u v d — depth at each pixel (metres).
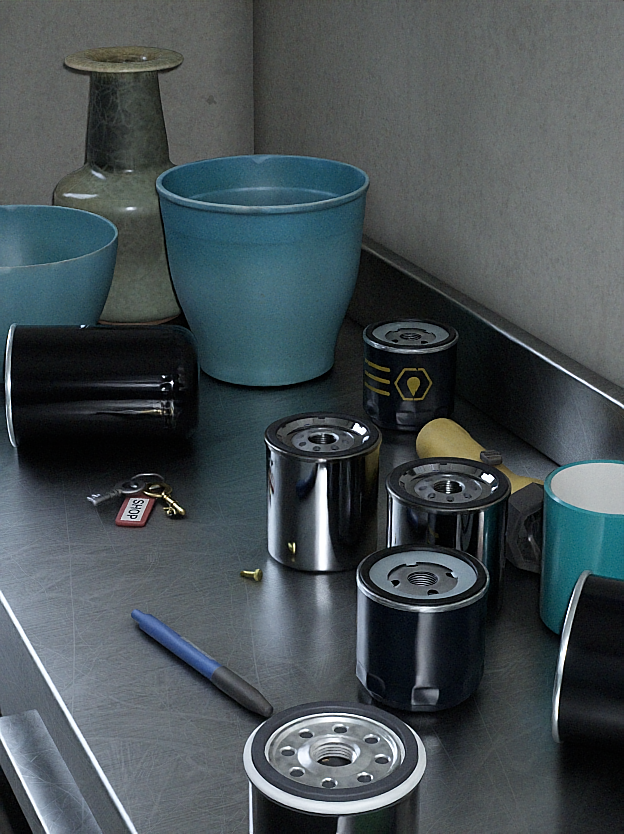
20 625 1.015
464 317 1.336
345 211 1.327
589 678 0.844
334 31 1.523
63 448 1.266
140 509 1.160
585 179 1.177
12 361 1.217
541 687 0.951
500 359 1.292
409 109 1.410
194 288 1.348
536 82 1.216
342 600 1.046
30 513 1.161
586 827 0.829
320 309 1.352
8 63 1.610
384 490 1.198
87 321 1.370
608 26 1.120
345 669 0.969
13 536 1.128
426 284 1.392
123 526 1.142
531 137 1.235
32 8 1.600
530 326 1.281
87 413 1.223
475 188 1.326
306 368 1.385
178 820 0.834
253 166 1.454
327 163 1.434
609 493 1.030
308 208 1.297
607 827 0.829
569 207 1.202
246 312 1.336
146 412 1.225
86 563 1.091
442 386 1.284
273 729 0.722
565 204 1.206
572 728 0.860
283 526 1.076
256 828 0.705
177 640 0.979
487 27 1.268
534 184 1.242
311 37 1.572
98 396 1.219
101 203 1.456
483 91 1.290
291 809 0.679
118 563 1.092
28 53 1.614
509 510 1.068
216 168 1.443
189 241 1.330
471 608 0.903
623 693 0.839
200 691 0.946
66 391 1.217
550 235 1.232
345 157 1.544
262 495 1.190
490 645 0.995
